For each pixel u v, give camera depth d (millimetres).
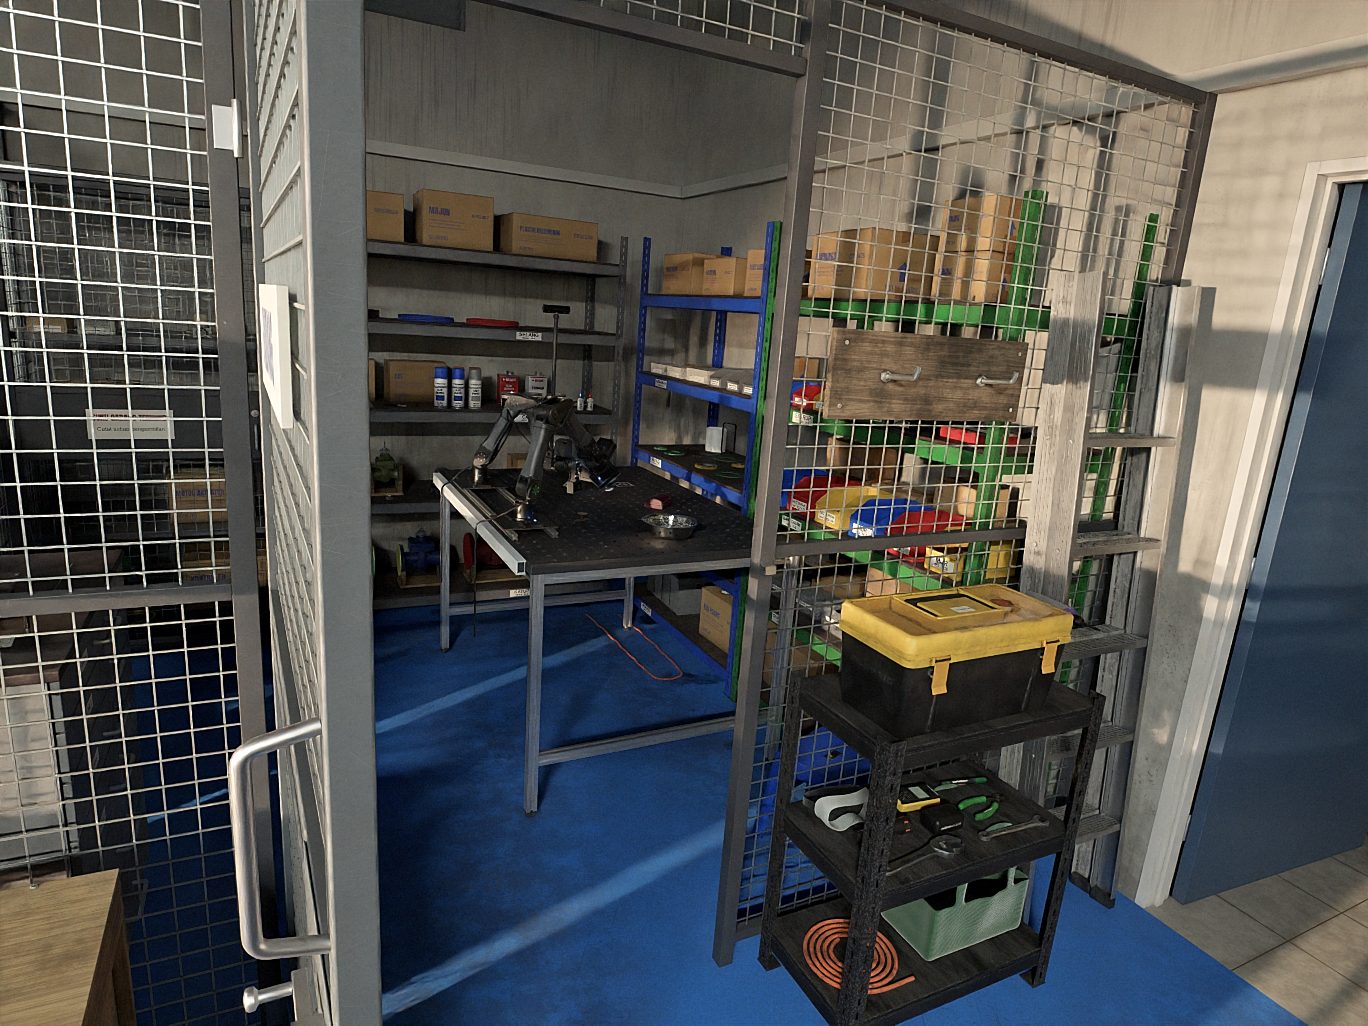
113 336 3259
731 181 4314
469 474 3625
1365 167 1863
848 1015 1794
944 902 2224
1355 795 2704
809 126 1633
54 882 1151
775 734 3069
